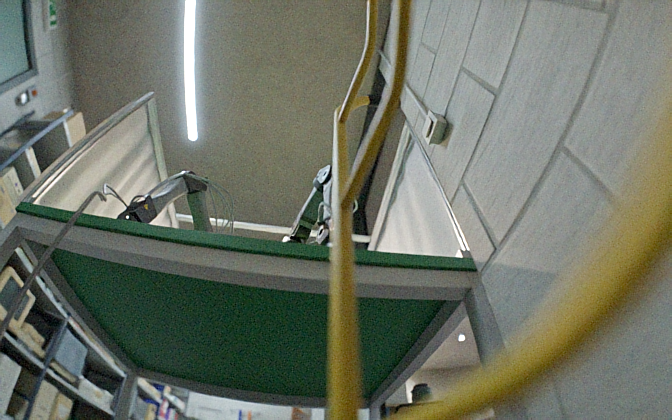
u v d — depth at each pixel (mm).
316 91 2056
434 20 921
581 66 316
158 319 792
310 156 2395
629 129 243
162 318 785
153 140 1354
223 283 658
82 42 1590
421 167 1244
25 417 837
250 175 2492
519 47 465
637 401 169
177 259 541
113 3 1460
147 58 1784
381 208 1647
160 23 1634
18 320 1012
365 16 1721
